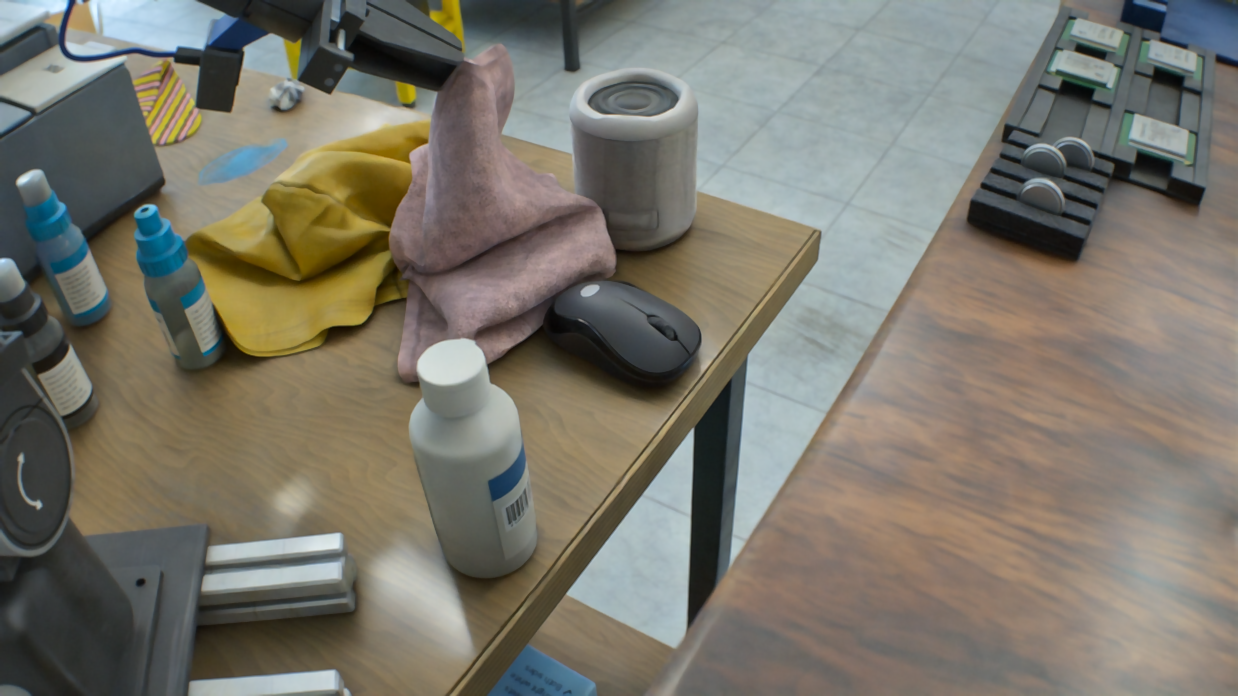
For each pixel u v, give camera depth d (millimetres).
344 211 645
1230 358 325
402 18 544
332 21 494
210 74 516
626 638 1079
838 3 2838
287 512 514
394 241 627
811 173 2123
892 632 253
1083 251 373
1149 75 472
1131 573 261
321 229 637
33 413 328
